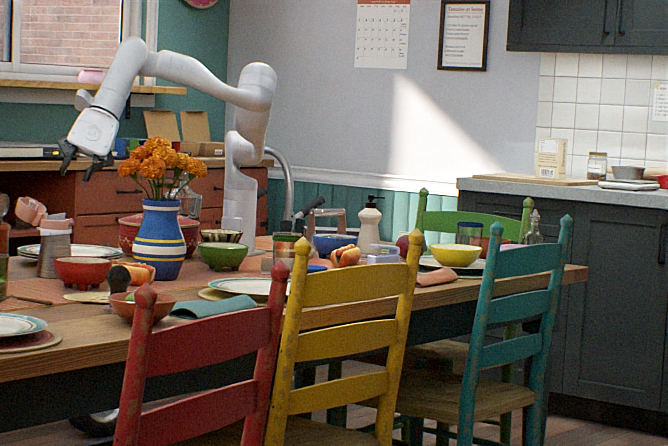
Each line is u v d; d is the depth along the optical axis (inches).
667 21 209.55
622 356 203.46
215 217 251.10
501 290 139.71
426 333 133.48
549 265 139.77
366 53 257.88
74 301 111.39
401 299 119.08
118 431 78.24
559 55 234.09
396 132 254.89
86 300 111.23
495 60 241.87
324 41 263.56
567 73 233.38
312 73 265.63
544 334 144.27
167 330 79.54
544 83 236.02
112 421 185.65
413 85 252.18
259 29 272.80
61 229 123.35
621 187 204.57
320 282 108.66
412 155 253.07
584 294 206.40
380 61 256.11
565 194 206.44
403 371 176.36
